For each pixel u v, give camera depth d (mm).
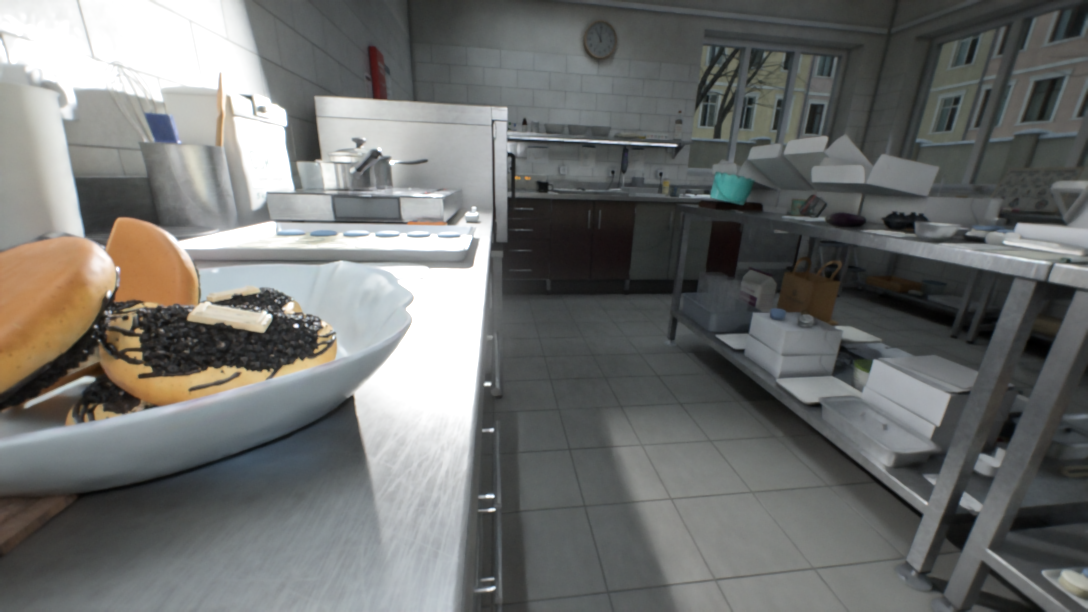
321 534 148
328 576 133
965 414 999
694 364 2453
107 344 164
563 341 2728
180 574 132
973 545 985
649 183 4236
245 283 337
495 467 628
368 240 756
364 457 189
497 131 1626
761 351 1866
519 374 2250
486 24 3607
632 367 2384
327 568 136
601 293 3896
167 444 147
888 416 1376
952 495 1035
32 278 137
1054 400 839
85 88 726
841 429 1390
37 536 143
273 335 188
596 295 3838
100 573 131
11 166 448
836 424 1409
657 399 2043
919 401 1304
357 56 2176
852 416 1377
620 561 1167
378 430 209
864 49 4131
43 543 141
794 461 1619
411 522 155
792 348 1734
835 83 4398
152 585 128
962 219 1447
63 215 497
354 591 128
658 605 1050
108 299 146
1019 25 3250
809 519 1339
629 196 3549
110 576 130
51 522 149
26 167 458
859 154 1602
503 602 1044
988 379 951
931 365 1389
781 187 2104
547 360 2435
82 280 138
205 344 171
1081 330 799
